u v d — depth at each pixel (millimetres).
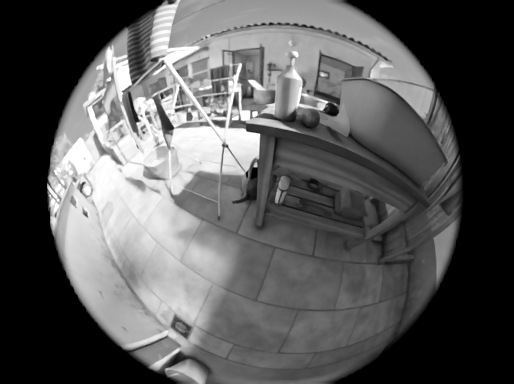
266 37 1364
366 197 841
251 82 1458
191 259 665
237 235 809
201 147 1569
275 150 349
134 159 1538
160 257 627
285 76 189
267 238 799
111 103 737
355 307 357
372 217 854
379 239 645
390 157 195
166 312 350
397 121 111
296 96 226
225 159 1364
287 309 469
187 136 1878
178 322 321
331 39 786
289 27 808
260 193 528
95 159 1976
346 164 281
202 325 356
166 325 268
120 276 362
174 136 1958
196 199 994
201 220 869
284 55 1763
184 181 1135
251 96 5345
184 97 3943
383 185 252
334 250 707
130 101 235
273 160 383
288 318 422
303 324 374
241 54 3139
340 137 254
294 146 315
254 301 516
